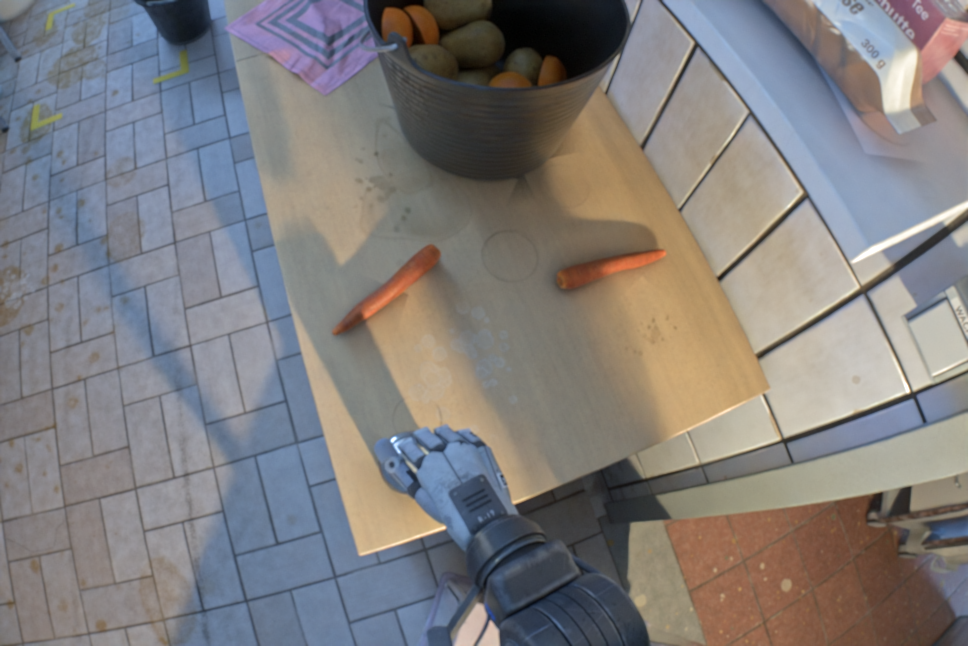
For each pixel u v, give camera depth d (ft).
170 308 5.296
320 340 2.192
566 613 1.006
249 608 4.197
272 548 4.401
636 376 2.113
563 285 2.211
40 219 5.777
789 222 1.822
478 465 1.377
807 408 1.944
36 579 4.205
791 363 1.996
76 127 6.341
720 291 2.258
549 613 1.014
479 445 1.435
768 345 2.127
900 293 1.374
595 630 0.959
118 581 4.245
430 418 2.064
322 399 2.096
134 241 5.616
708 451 2.785
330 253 2.347
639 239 2.364
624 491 4.078
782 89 0.932
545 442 2.019
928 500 3.421
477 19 2.317
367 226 2.398
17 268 5.520
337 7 3.008
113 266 5.500
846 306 1.632
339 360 2.158
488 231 2.382
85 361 5.074
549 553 1.160
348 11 2.988
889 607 3.868
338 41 2.877
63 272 5.484
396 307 2.245
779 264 1.939
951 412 1.219
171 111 6.365
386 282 2.219
